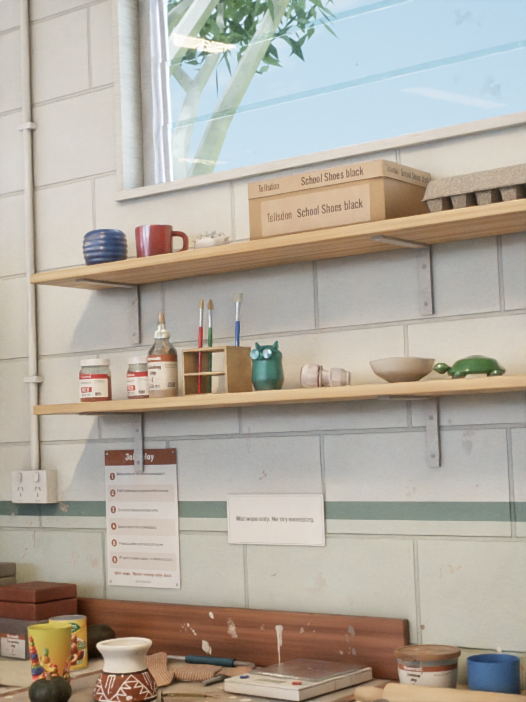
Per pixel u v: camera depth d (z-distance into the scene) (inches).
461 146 90.74
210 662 99.82
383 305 94.26
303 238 89.11
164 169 112.40
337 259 96.87
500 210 79.98
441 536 90.71
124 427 109.68
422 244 90.98
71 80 115.00
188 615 103.54
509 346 87.98
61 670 89.08
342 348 96.34
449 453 90.54
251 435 101.32
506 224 84.07
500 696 76.82
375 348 94.56
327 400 93.39
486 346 89.05
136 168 111.81
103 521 110.83
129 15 112.49
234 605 101.80
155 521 107.01
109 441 110.70
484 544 88.65
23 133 117.41
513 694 76.83
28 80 117.72
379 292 94.51
